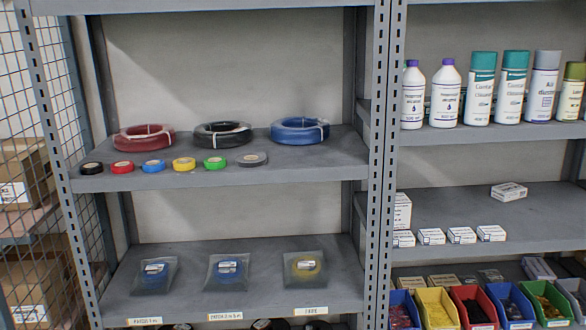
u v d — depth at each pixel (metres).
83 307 1.488
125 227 1.679
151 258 1.625
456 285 1.655
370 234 1.268
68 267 1.360
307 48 1.509
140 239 1.735
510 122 1.189
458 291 1.598
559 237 1.329
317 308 1.353
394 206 1.240
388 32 1.068
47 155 1.270
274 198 1.705
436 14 1.493
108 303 1.383
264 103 1.569
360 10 1.468
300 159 1.255
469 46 1.538
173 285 1.463
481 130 1.176
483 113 1.174
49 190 1.266
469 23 1.510
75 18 1.432
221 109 1.568
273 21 1.471
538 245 1.319
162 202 1.683
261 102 1.567
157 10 1.023
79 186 1.167
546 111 1.183
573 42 1.554
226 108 1.567
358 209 1.601
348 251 1.631
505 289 1.607
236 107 1.568
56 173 1.148
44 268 1.393
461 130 1.173
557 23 1.527
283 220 1.741
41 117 1.093
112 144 1.449
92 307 1.303
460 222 1.438
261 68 1.524
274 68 1.527
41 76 1.058
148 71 1.506
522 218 1.451
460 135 1.178
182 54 1.492
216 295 1.406
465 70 1.568
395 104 1.134
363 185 1.707
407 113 1.166
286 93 1.561
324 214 1.742
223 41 1.485
